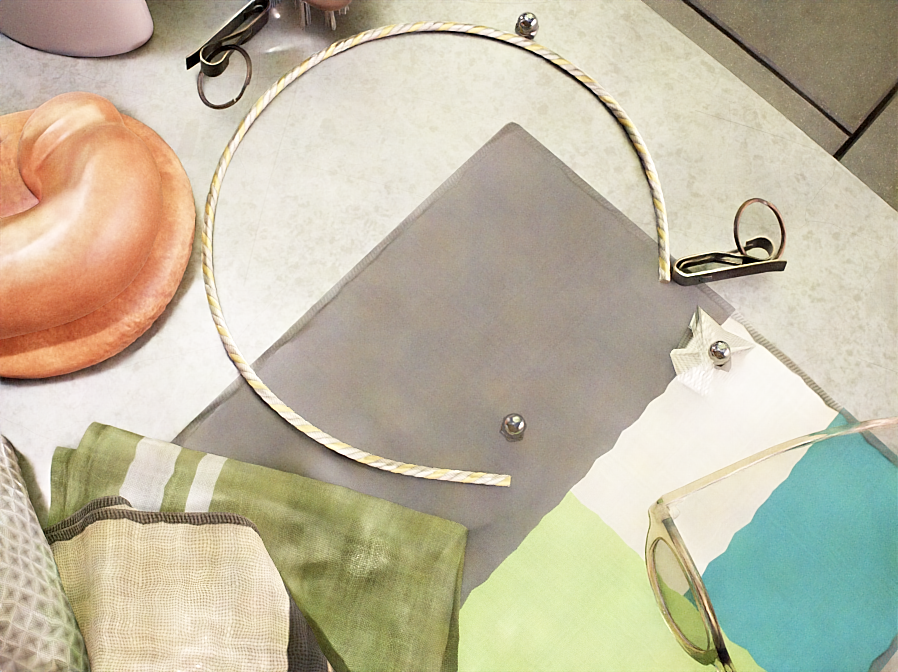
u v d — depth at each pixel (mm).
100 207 473
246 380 518
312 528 486
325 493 490
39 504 501
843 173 552
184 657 450
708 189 548
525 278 533
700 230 542
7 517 455
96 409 514
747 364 521
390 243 538
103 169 476
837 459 509
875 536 499
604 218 542
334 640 476
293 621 462
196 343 524
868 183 1515
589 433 512
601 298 531
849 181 551
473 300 530
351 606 480
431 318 527
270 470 495
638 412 515
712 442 511
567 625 487
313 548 485
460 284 532
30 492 502
